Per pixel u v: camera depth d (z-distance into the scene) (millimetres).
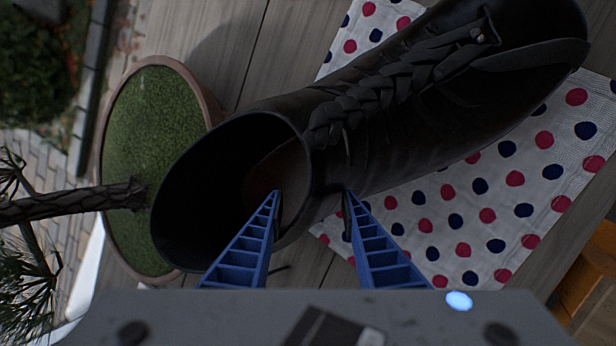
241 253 123
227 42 323
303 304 74
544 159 218
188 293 78
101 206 290
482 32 171
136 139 313
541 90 173
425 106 172
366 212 152
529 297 74
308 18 283
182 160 185
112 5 1451
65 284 1892
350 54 269
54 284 207
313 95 158
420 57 171
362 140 160
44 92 1509
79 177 1677
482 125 182
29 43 1431
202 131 288
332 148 149
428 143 184
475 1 174
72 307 1775
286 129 254
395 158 184
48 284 221
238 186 283
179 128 294
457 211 245
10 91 1403
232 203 277
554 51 161
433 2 239
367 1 259
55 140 1687
